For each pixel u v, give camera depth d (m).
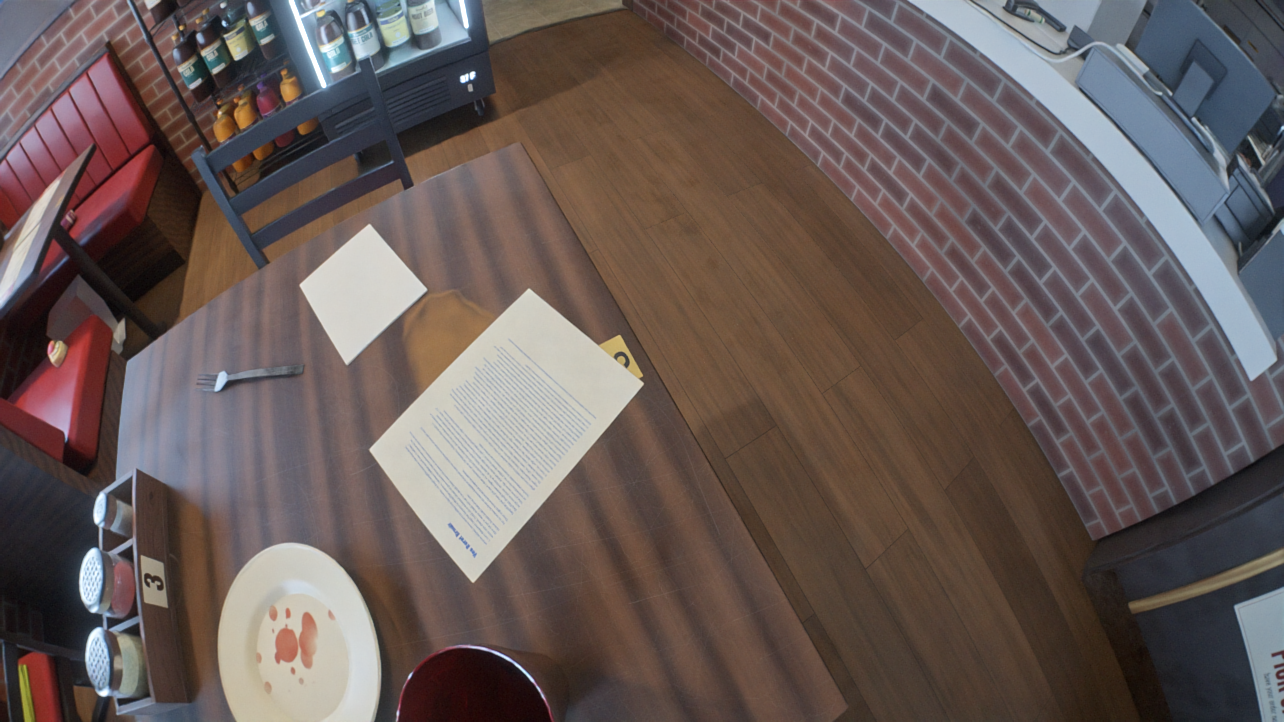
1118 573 0.794
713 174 1.722
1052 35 0.795
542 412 0.441
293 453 0.411
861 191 1.609
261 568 0.333
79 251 0.893
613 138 1.825
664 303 1.425
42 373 0.747
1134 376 0.782
